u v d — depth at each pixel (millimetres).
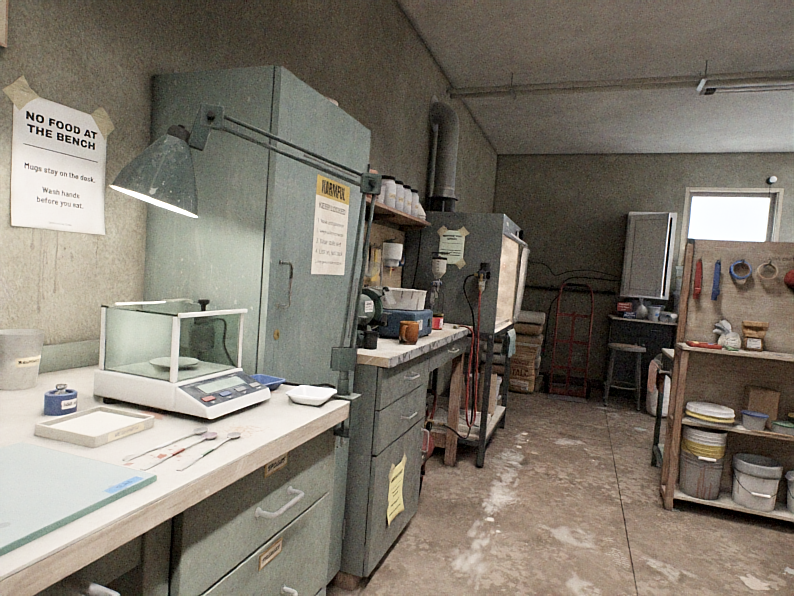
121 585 657
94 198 1222
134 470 643
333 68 2250
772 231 5300
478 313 3035
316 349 1504
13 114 1036
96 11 1186
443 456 3306
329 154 1473
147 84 1337
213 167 1291
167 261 1351
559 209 5966
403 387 2020
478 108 4558
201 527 716
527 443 3698
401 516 2149
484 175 5573
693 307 2864
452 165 3606
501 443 3654
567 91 3722
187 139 974
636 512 2691
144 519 578
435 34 3210
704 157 5440
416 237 3256
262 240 1246
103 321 930
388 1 2743
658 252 5179
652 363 3277
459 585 1942
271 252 1245
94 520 533
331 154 1484
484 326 3119
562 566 2125
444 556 2134
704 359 2852
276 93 1223
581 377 5931
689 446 2740
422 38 3278
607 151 5682
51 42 1096
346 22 2324
